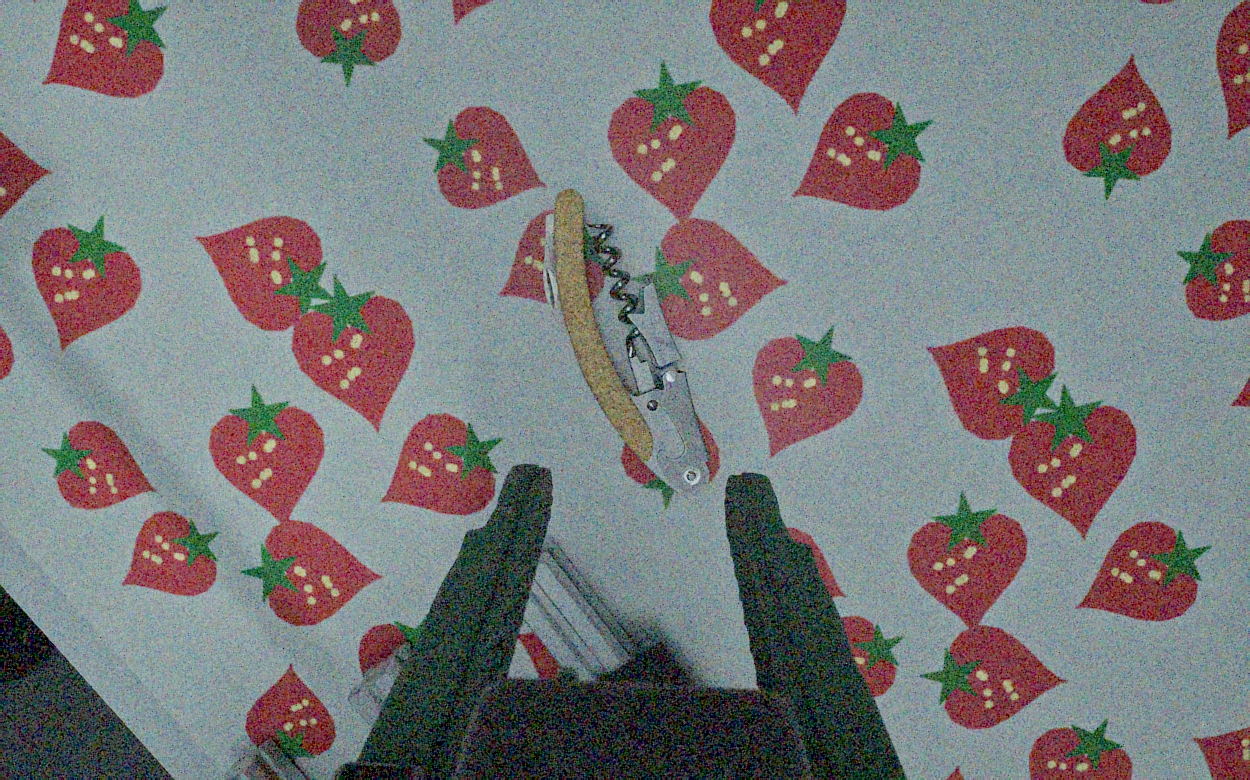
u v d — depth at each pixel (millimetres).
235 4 321
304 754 378
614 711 59
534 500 157
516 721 58
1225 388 335
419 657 107
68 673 1309
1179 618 353
